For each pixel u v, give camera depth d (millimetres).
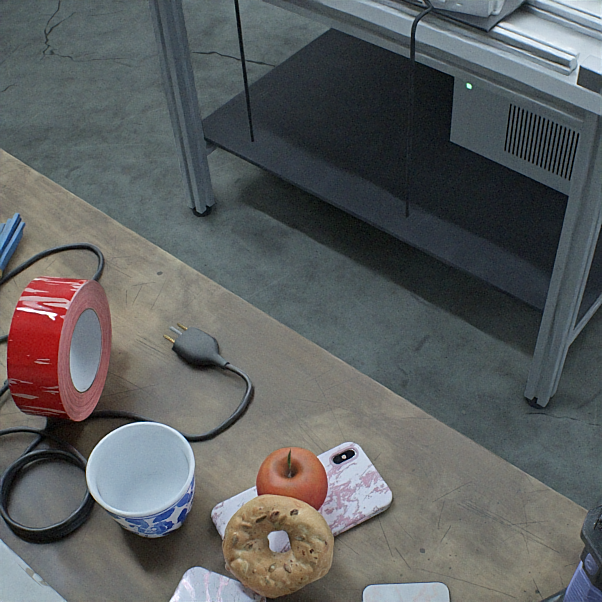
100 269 982
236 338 918
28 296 792
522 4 1407
